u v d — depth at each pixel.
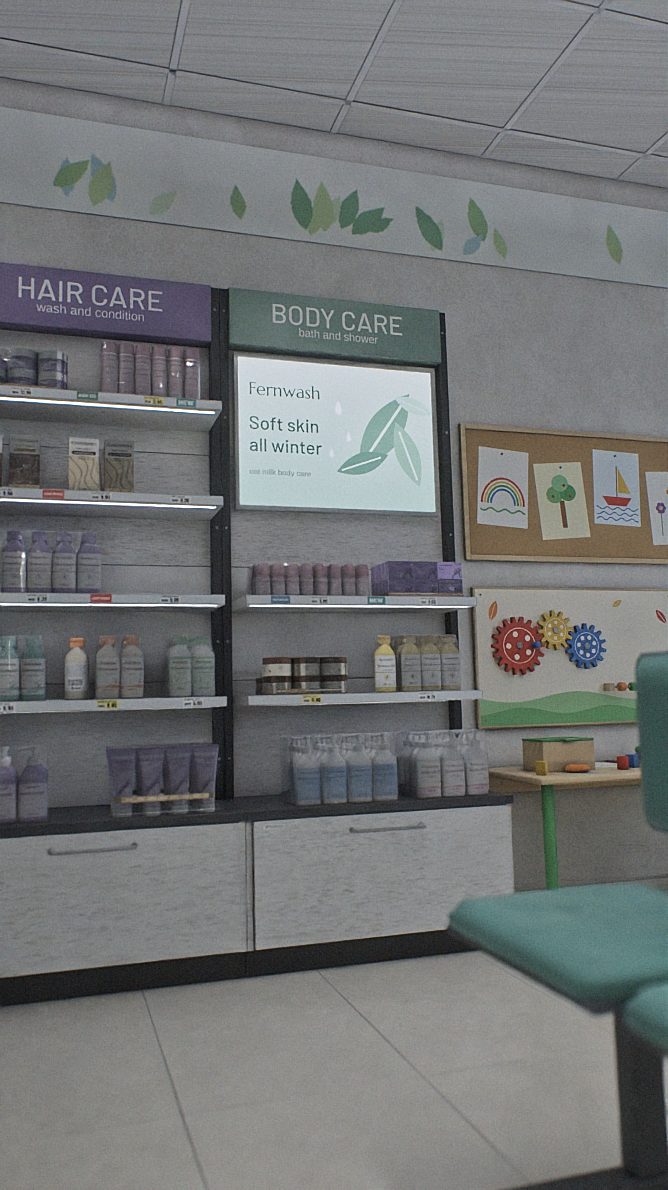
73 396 2.738
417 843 2.737
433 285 3.467
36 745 2.542
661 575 3.614
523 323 3.566
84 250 3.084
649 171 3.729
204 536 3.055
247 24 2.859
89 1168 1.554
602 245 3.716
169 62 3.020
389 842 2.712
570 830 3.360
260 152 3.314
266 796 2.984
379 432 3.259
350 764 2.737
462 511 3.382
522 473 3.468
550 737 3.187
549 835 2.863
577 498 3.527
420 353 3.312
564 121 3.387
